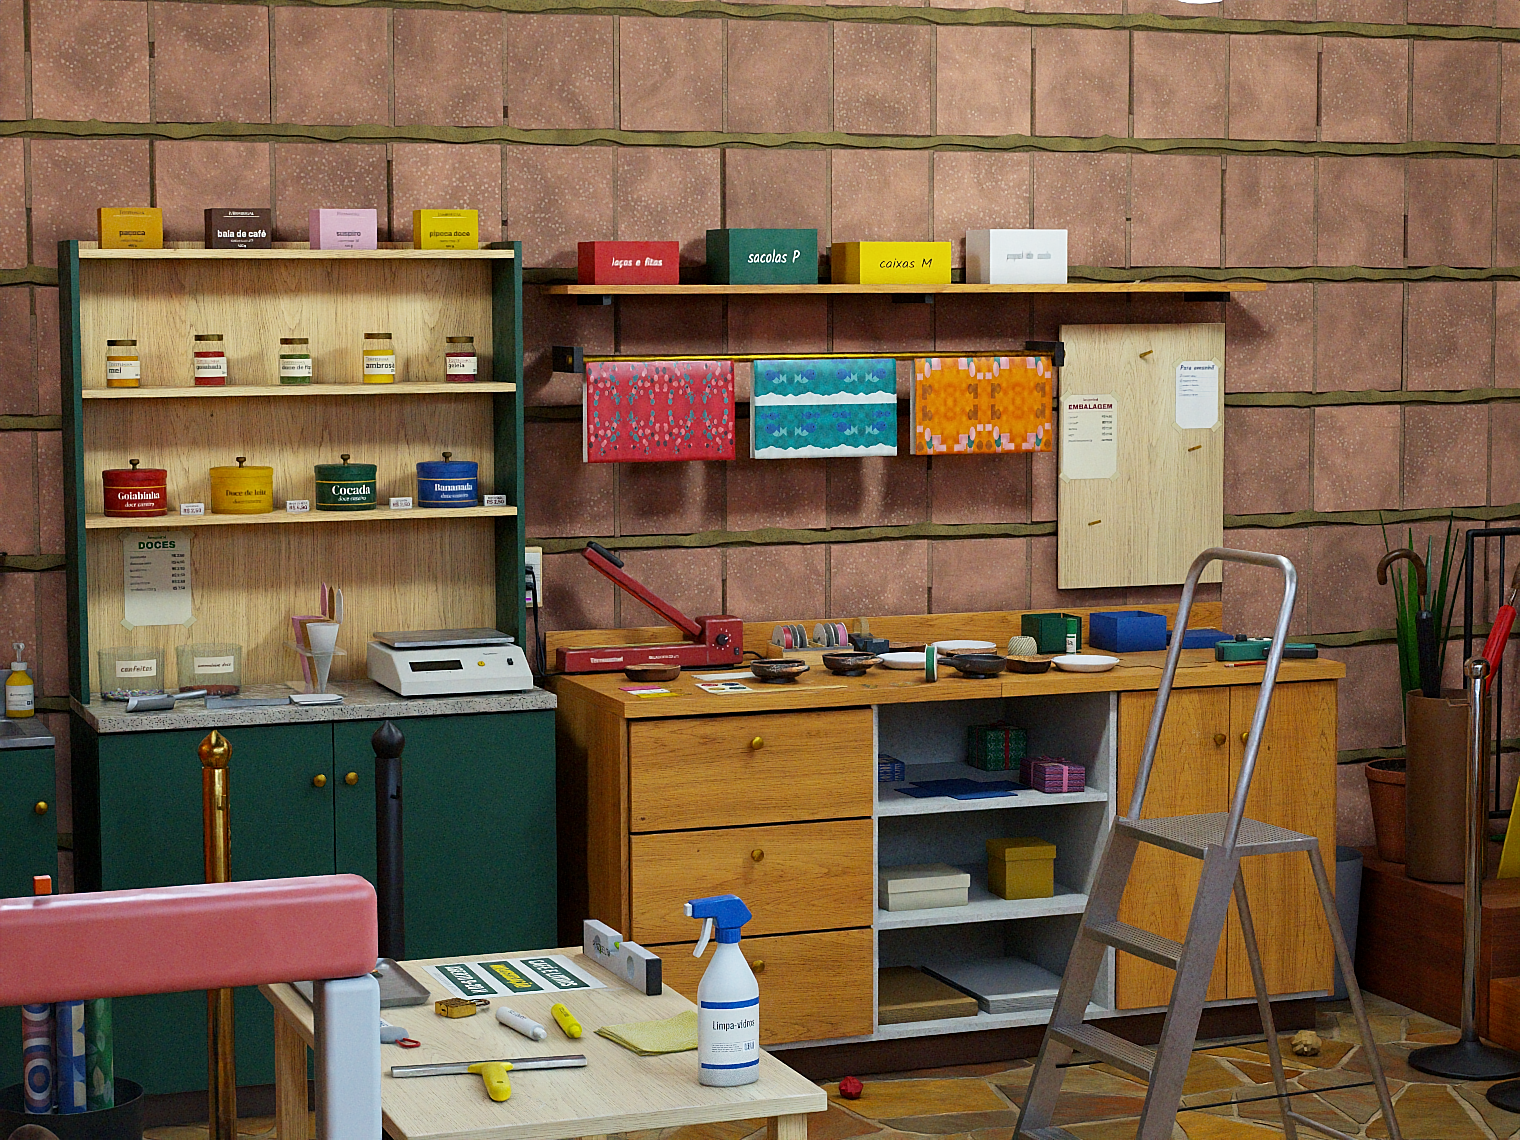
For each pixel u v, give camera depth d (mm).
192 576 6738
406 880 6537
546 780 6630
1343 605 7837
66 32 6570
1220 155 7607
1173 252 7571
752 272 6951
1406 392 7844
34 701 6668
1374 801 7699
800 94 7182
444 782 6548
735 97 7125
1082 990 5709
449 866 6568
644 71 7042
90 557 6654
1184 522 7603
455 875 6575
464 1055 3944
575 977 4382
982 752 7297
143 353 6656
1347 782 7887
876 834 6758
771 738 6626
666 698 6546
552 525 7060
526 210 6969
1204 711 7005
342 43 6786
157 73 6647
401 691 6535
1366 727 7890
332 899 1501
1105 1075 6848
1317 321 7735
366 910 1508
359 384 6729
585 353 7051
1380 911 7569
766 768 6629
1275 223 7668
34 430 6630
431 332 6882
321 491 6697
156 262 6649
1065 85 7428
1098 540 7522
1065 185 7451
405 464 6887
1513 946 7138
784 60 7161
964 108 7336
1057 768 6955
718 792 6593
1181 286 7313
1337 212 7727
